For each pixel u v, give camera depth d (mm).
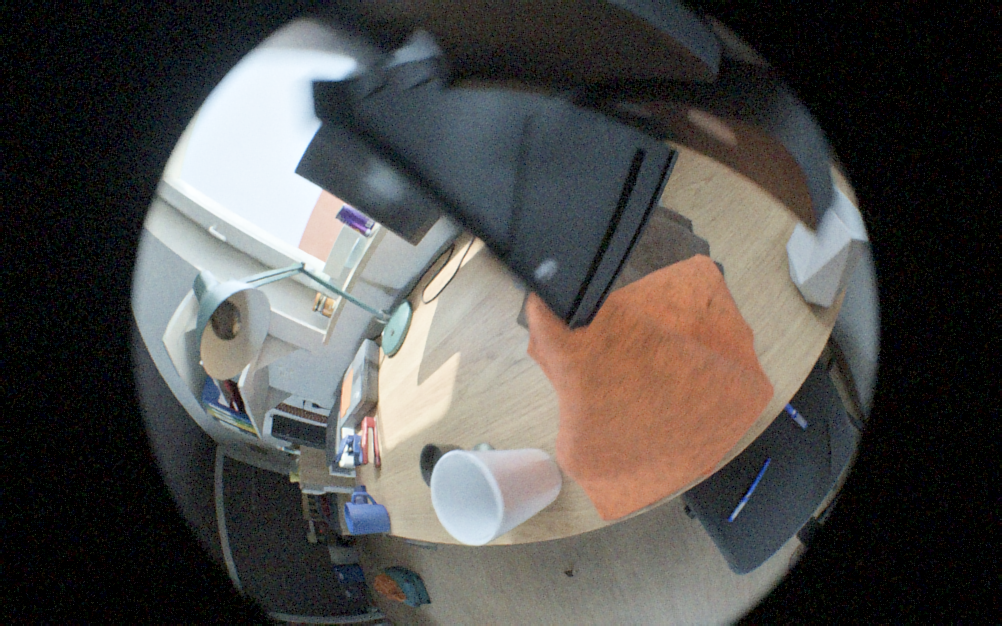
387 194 313
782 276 83
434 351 402
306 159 188
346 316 636
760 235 105
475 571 750
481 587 662
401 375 464
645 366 85
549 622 345
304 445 985
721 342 97
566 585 480
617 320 82
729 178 133
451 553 901
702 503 191
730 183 133
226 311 117
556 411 213
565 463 161
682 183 187
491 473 122
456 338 370
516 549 723
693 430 85
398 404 431
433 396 356
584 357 94
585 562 517
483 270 395
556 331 92
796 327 67
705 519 169
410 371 440
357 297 604
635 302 128
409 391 416
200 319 67
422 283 573
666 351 80
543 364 236
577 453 138
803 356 55
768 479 107
